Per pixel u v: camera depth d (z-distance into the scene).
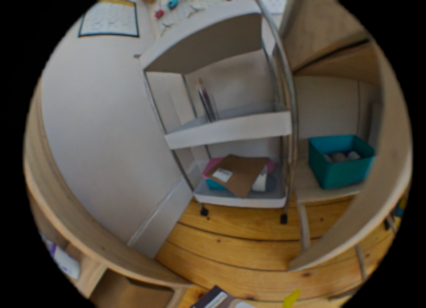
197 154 0.851
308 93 0.397
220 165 0.546
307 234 0.223
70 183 0.151
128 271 0.102
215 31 0.181
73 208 0.097
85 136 0.222
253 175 0.465
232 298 0.184
